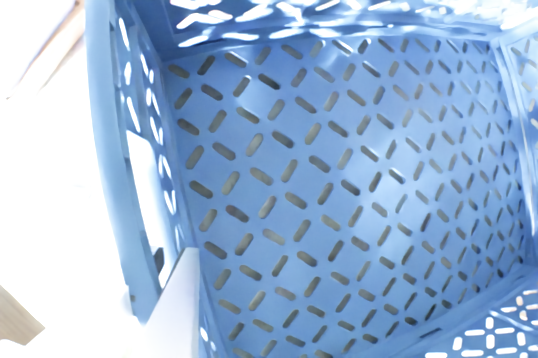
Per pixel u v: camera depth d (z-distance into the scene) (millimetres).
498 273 233
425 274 223
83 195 194
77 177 195
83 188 194
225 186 206
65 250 196
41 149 192
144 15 127
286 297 211
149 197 120
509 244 234
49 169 192
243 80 207
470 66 227
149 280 78
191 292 77
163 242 121
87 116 196
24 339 1020
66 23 158
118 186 77
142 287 77
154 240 120
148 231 202
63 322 56
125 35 111
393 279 219
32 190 189
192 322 64
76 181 195
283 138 210
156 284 85
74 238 196
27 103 178
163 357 51
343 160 214
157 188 120
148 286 78
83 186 196
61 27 158
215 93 205
